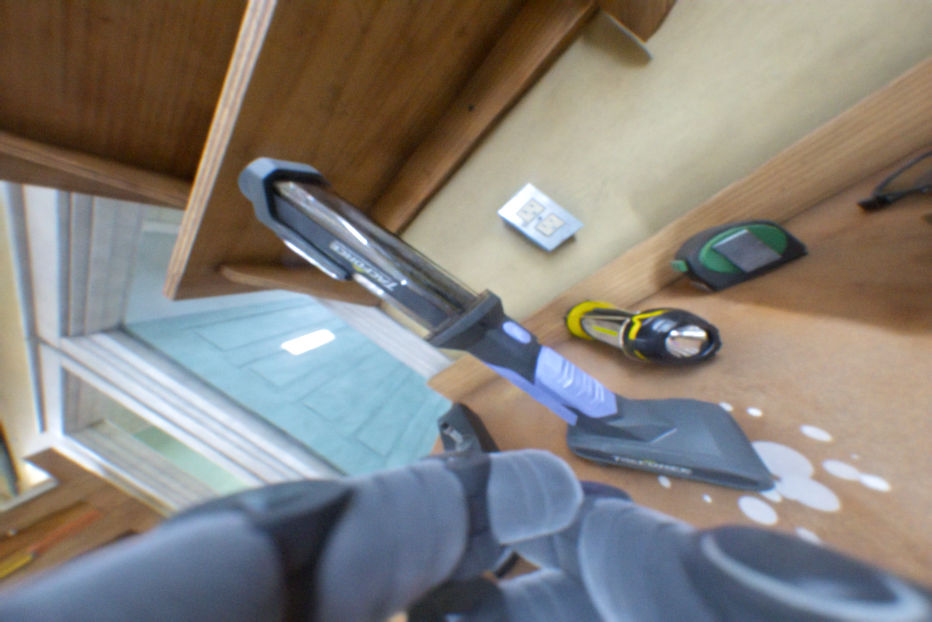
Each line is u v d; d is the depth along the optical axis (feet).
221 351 3.401
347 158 0.861
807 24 0.730
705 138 0.879
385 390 4.615
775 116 0.819
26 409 4.119
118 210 2.004
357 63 0.628
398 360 5.637
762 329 0.528
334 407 3.708
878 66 0.730
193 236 0.735
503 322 0.428
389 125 0.860
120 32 0.787
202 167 0.632
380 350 5.564
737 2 0.744
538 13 0.807
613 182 0.994
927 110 0.650
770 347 0.483
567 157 0.996
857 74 0.745
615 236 1.069
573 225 0.961
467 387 1.419
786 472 0.325
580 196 1.040
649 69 0.843
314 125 0.689
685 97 0.850
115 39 0.792
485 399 1.207
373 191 1.113
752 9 0.742
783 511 0.299
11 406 4.254
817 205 0.770
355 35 0.576
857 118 0.683
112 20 0.761
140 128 0.993
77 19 0.725
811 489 0.299
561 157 1.001
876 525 0.251
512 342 0.404
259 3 0.459
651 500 0.398
